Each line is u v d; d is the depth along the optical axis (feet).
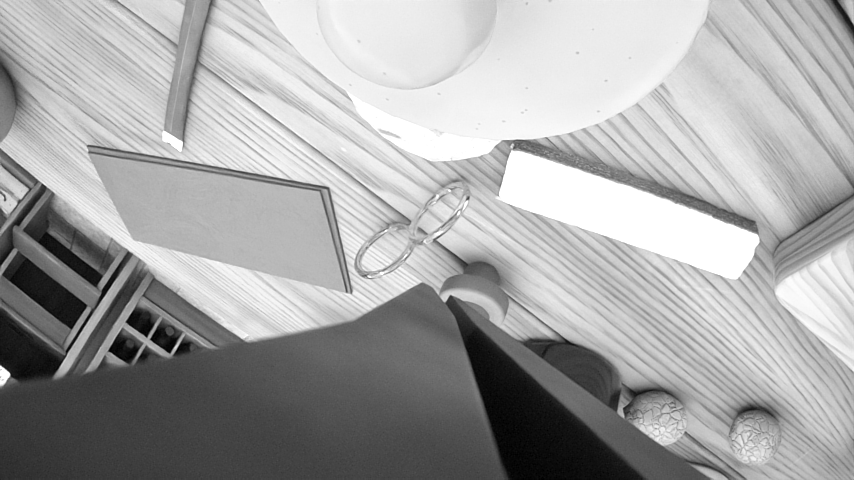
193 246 1.206
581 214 0.795
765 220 0.723
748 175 0.685
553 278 0.945
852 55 0.516
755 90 0.600
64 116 1.046
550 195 0.789
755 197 0.704
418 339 0.164
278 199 1.002
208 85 0.871
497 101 0.377
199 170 1.016
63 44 0.897
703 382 1.020
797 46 0.541
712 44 0.583
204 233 1.155
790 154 0.639
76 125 1.055
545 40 0.323
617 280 0.902
